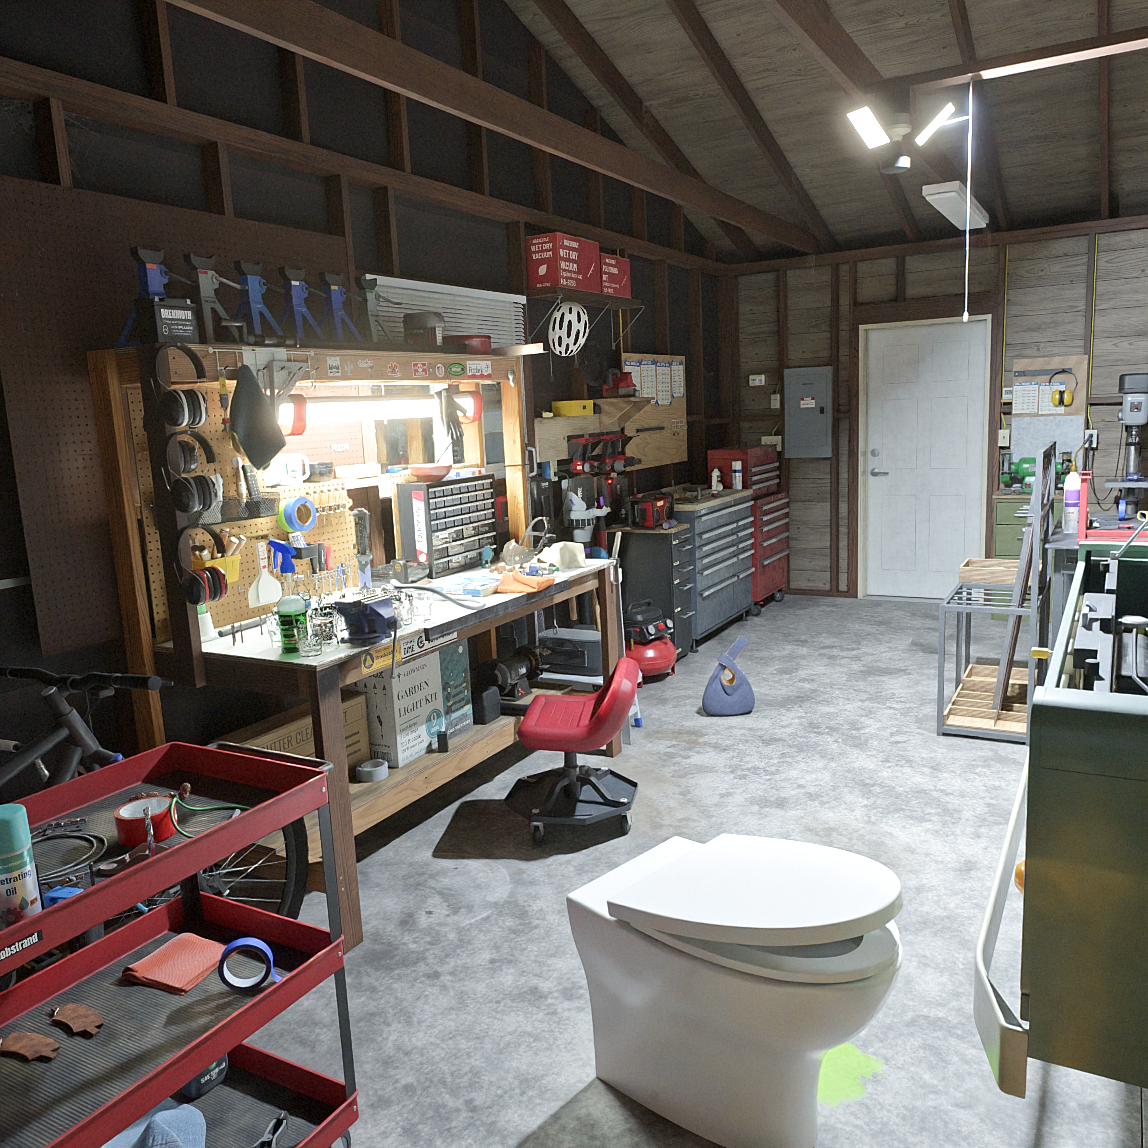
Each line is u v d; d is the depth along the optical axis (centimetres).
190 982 188.0
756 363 771.0
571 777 366.6
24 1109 155.7
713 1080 205.1
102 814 185.6
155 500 287.8
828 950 210.0
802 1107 200.9
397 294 416.8
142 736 311.6
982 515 699.6
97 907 144.7
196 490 277.1
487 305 475.0
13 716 289.4
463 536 421.8
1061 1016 153.4
